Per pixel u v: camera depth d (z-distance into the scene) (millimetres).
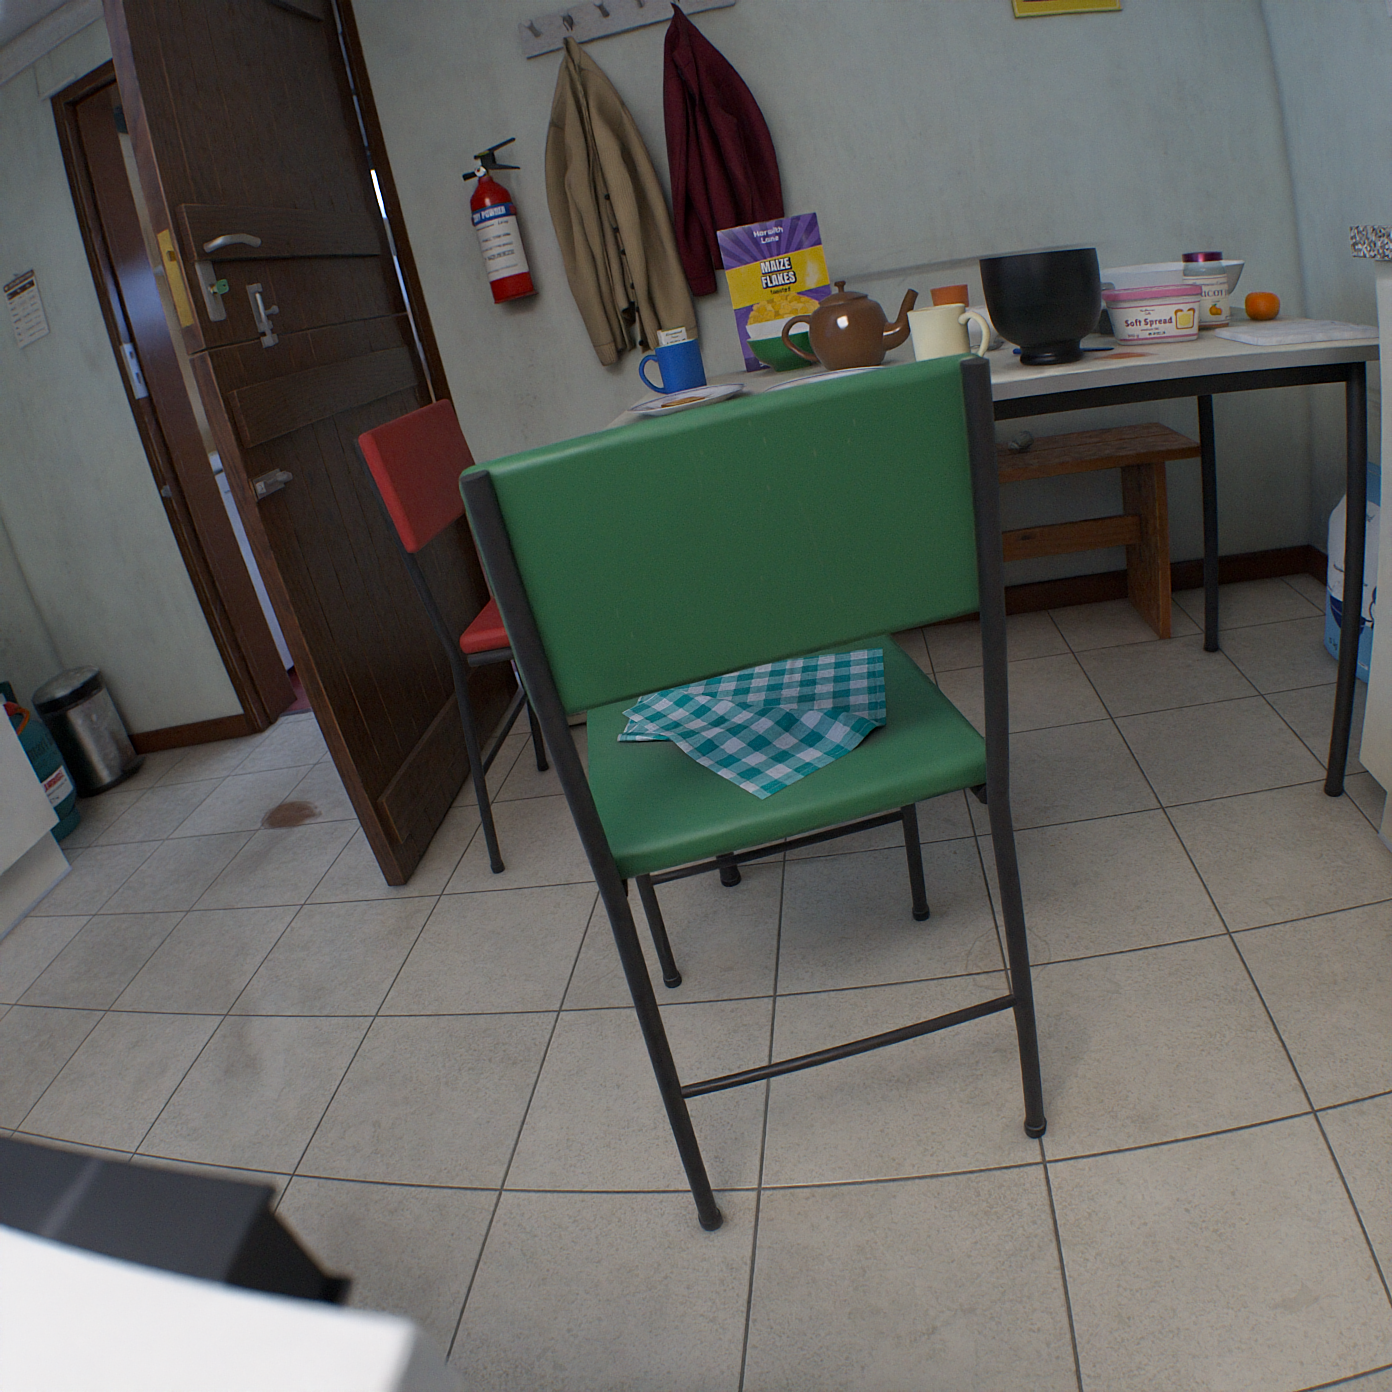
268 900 1813
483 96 1877
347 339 1802
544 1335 857
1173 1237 791
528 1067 1251
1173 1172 861
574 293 2016
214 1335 139
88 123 2019
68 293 2167
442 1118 1185
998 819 841
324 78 1742
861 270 1983
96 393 2301
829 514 681
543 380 2182
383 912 1690
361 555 1774
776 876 1543
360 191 1907
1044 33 1672
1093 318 1088
